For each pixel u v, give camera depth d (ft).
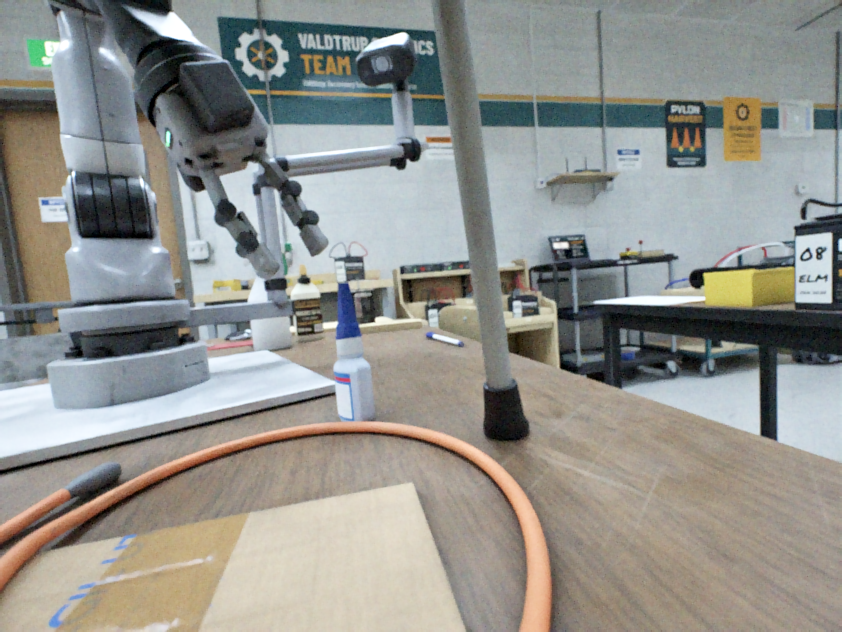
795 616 0.363
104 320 1.263
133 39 0.822
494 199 9.690
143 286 1.356
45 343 4.170
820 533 0.467
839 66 11.945
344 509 0.583
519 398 0.817
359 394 0.949
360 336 0.988
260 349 2.518
